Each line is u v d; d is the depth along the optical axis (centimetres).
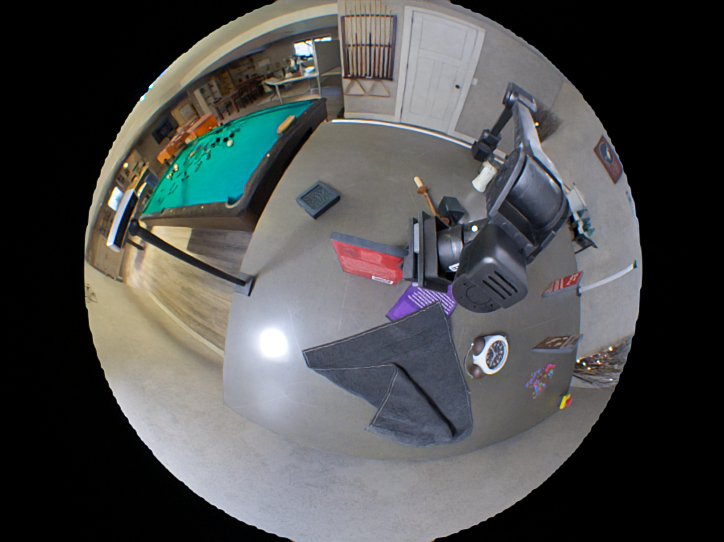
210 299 132.9
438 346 39.6
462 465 30.2
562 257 47.1
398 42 71.2
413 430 30.4
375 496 20.1
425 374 37.3
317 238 48.9
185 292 134.2
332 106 231.3
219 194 77.0
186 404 30.9
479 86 98.2
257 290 44.8
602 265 43.5
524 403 30.6
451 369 37.6
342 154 59.3
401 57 93.9
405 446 31.1
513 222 11.6
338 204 52.0
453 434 29.9
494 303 13.1
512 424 28.3
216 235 153.6
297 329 42.0
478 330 40.9
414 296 42.8
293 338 41.3
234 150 91.5
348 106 188.3
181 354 67.5
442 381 36.1
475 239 14.4
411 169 56.7
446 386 35.6
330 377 37.2
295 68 139.9
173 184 90.6
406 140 62.6
